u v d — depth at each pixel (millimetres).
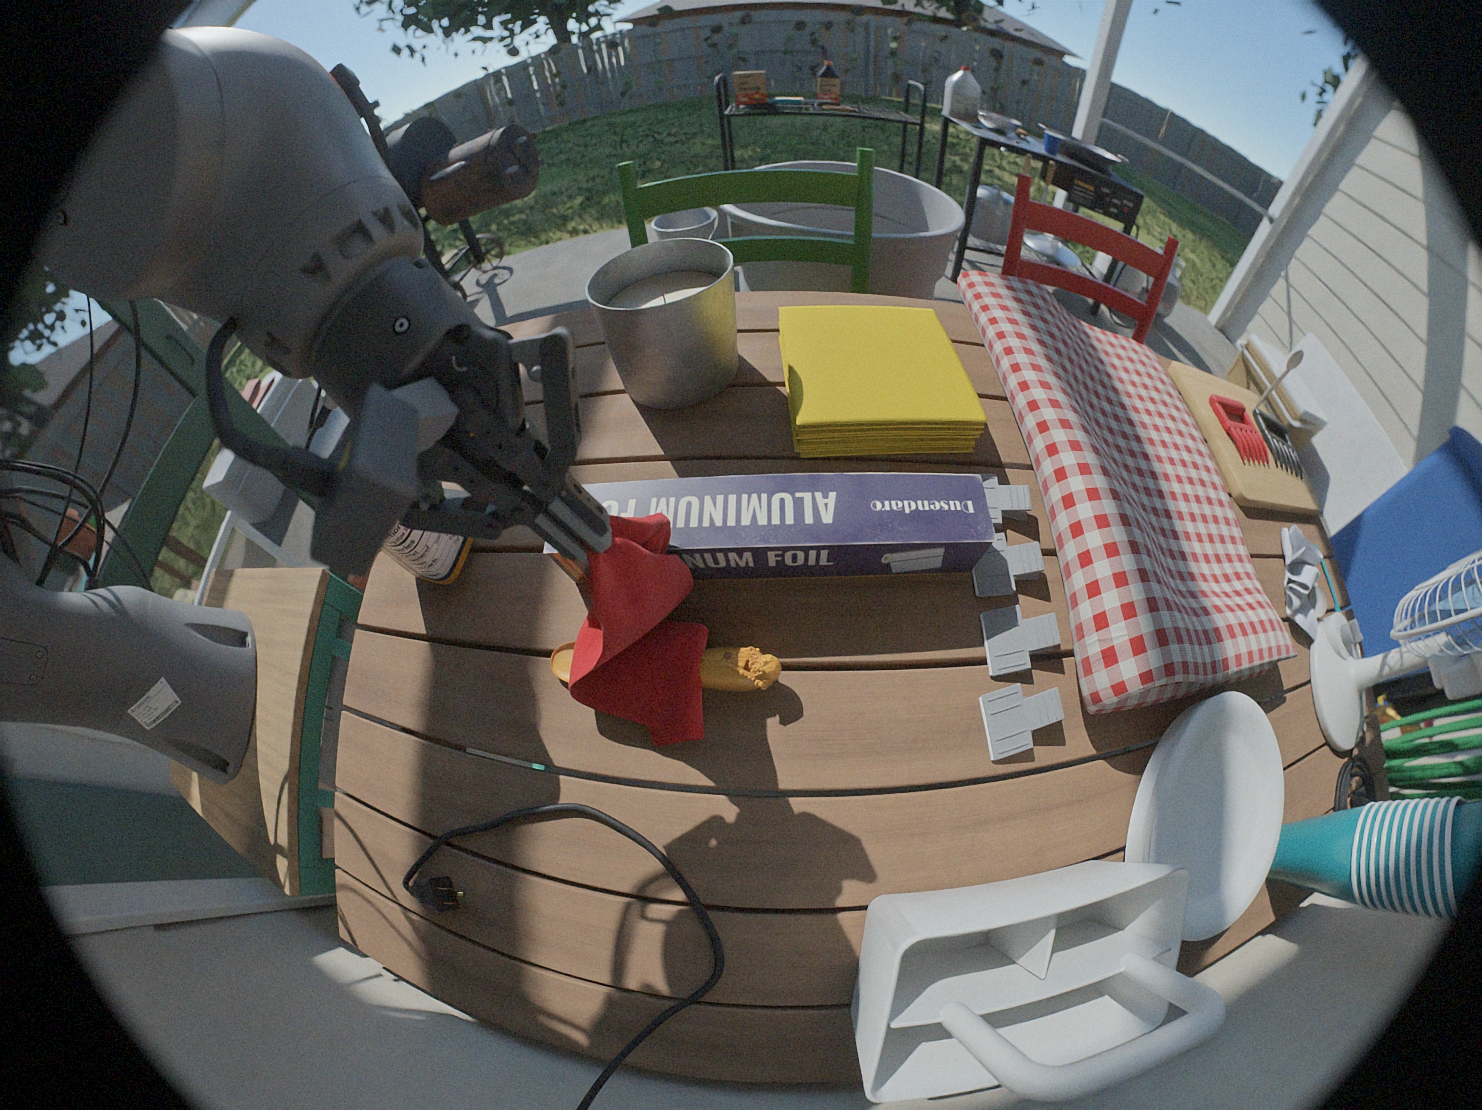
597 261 1969
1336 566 295
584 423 437
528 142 1368
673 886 260
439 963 211
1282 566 313
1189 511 346
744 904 253
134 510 331
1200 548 326
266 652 307
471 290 2047
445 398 154
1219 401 387
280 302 83
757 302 508
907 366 387
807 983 220
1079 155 1033
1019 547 337
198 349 434
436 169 1180
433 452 167
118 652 115
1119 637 248
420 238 133
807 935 239
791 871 262
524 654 361
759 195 561
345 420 220
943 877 250
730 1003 214
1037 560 327
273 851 206
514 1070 153
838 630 335
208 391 57
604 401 448
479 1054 157
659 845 274
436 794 285
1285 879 138
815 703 314
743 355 464
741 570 338
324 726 1007
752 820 280
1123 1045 58
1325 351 907
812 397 373
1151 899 154
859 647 328
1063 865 237
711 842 274
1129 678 236
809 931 240
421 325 131
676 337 354
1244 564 307
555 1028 194
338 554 97
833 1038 193
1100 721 283
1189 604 277
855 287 669
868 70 4488
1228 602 276
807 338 408
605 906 251
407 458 105
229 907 136
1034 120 4623
